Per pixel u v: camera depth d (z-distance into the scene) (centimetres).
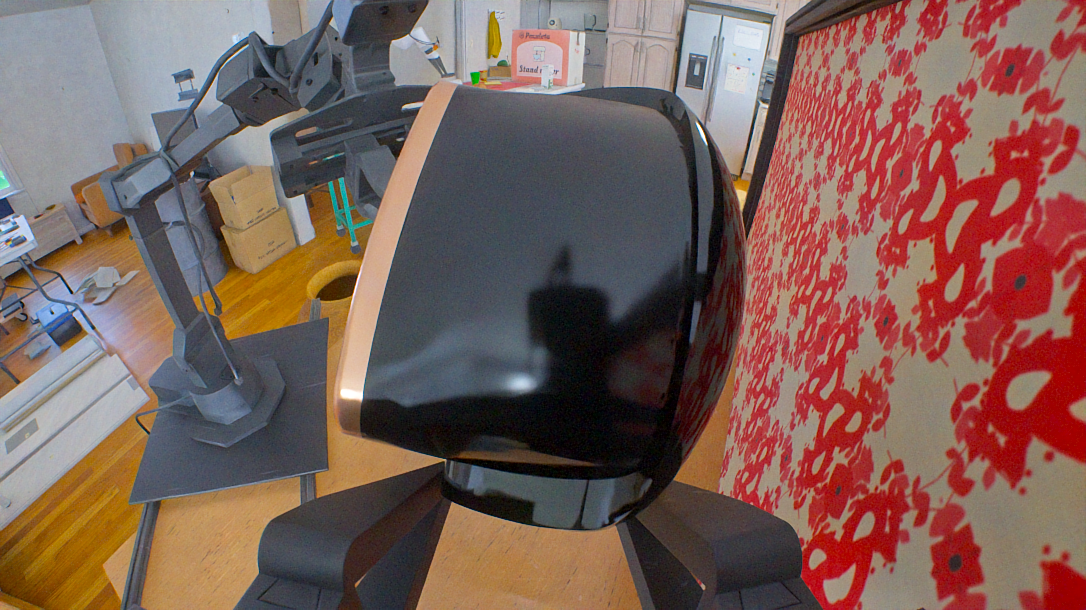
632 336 7.1
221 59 23.7
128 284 217.1
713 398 7.2
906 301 19.8
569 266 7.3
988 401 10.9
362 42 19.7
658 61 364.5
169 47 203.0
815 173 48.7
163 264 40.9
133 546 37.9
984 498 9.5
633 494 7.5
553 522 8.3
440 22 450.0
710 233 7.3
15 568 69.0
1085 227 7.3
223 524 44.3
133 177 28.3
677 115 9.4
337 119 22.1
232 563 40.2
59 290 208.7
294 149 20.3
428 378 7.6
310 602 5.2
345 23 17.2
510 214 7.6
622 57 377.3
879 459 18.0
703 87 345.9
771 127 91.1
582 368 7.2
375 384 7.8
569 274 7.2
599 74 453.0
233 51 23.5
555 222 7.4
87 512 93.4
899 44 23.6
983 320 12.3
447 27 466.1
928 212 18.6
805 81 63.0
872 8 28.5
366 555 6.6
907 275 20.3
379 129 23.3
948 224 16.3
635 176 7.8
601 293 7.2
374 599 8.1
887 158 25.6
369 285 8.0
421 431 8.0
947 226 16.4
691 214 7.6
